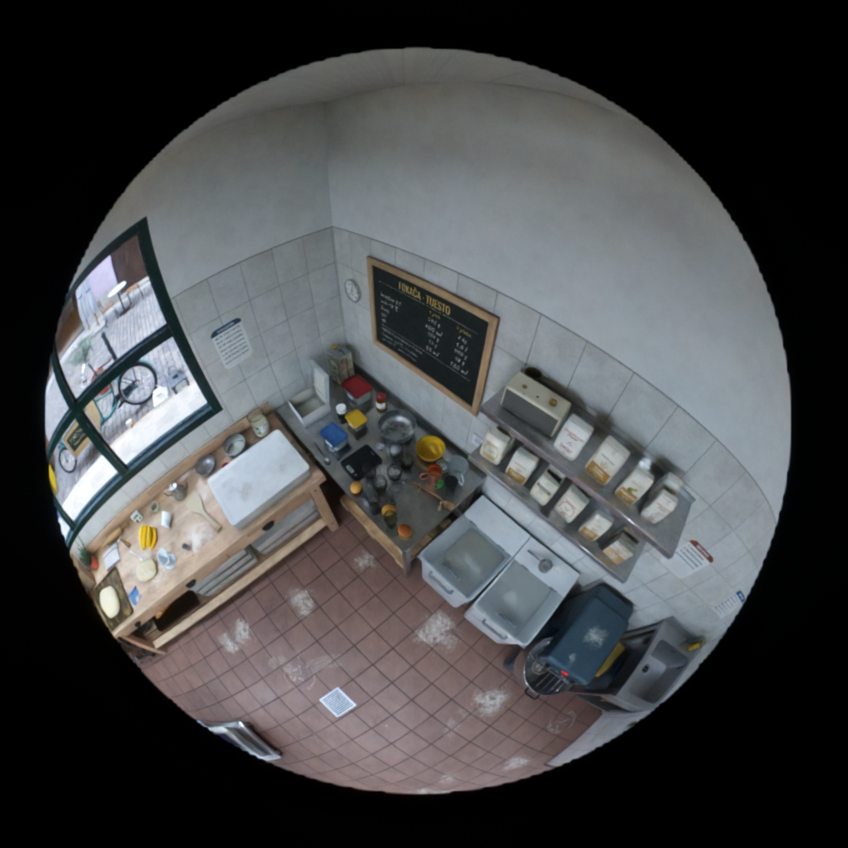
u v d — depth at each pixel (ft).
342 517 8.980
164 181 2.671
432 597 7.637
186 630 6.213
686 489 3.214
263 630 6.720
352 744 4.842
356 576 7.929
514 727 5.175
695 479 3.042
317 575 7.869
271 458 6.288
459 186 3.401
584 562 5.728
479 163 2.990
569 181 2.436
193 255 4.070
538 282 3.518
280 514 6.404
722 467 2.630
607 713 4.616
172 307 4.315
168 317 4.354
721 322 2.012
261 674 5.890
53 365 2.332
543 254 3.238
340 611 7.298
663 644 4.122
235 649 6.218
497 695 5.876
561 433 3.510
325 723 5.214
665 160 1.420
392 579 7.921
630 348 3.065
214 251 4.332
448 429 6.886
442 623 7.197
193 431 6.064
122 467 4.862
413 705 5.757
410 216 4.282
